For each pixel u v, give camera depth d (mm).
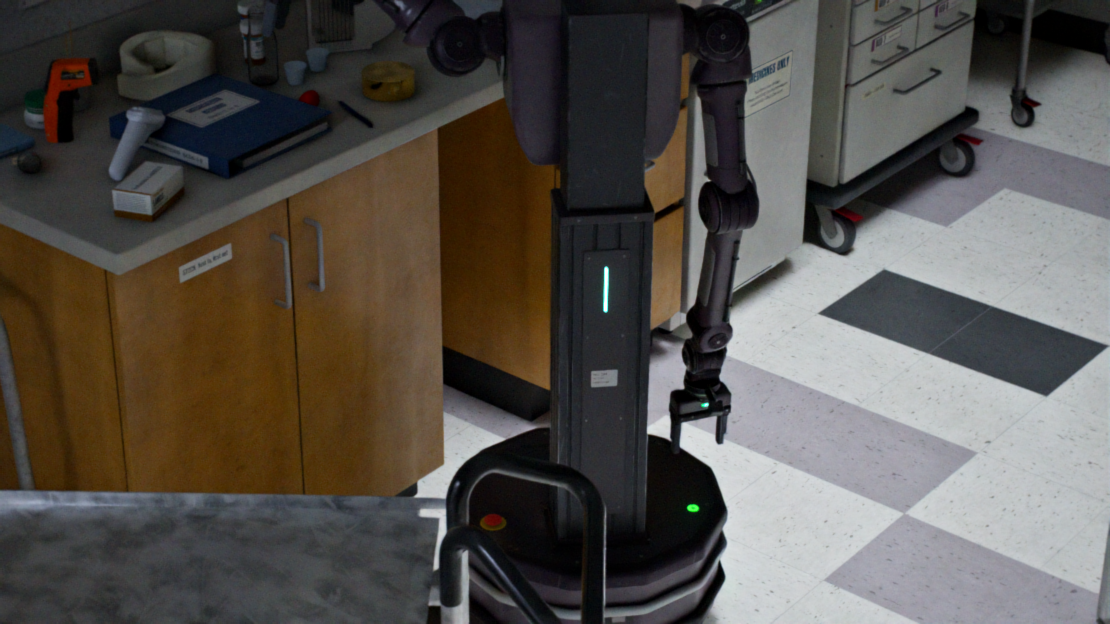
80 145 3919
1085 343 5158
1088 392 4960
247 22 4231
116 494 2883
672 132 3728
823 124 5416
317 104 4051
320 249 3910
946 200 5837
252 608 2693
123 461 3760
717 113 3775
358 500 2878
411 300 4223
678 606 4010
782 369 5040
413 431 4358
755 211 3831
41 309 3748
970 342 5158
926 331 5204
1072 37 6795
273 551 2800
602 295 3715
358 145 3931
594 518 2804
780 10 4973
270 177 3808
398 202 4101
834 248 5549
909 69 5558
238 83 4081
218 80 4093
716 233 3847
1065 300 5346
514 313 4732
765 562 4364
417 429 4366
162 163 3855
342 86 4169
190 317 3752
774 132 5117
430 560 2784
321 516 2870
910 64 5554
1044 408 4897
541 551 3937
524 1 3664
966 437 4786
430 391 4362
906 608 4235
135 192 3633
